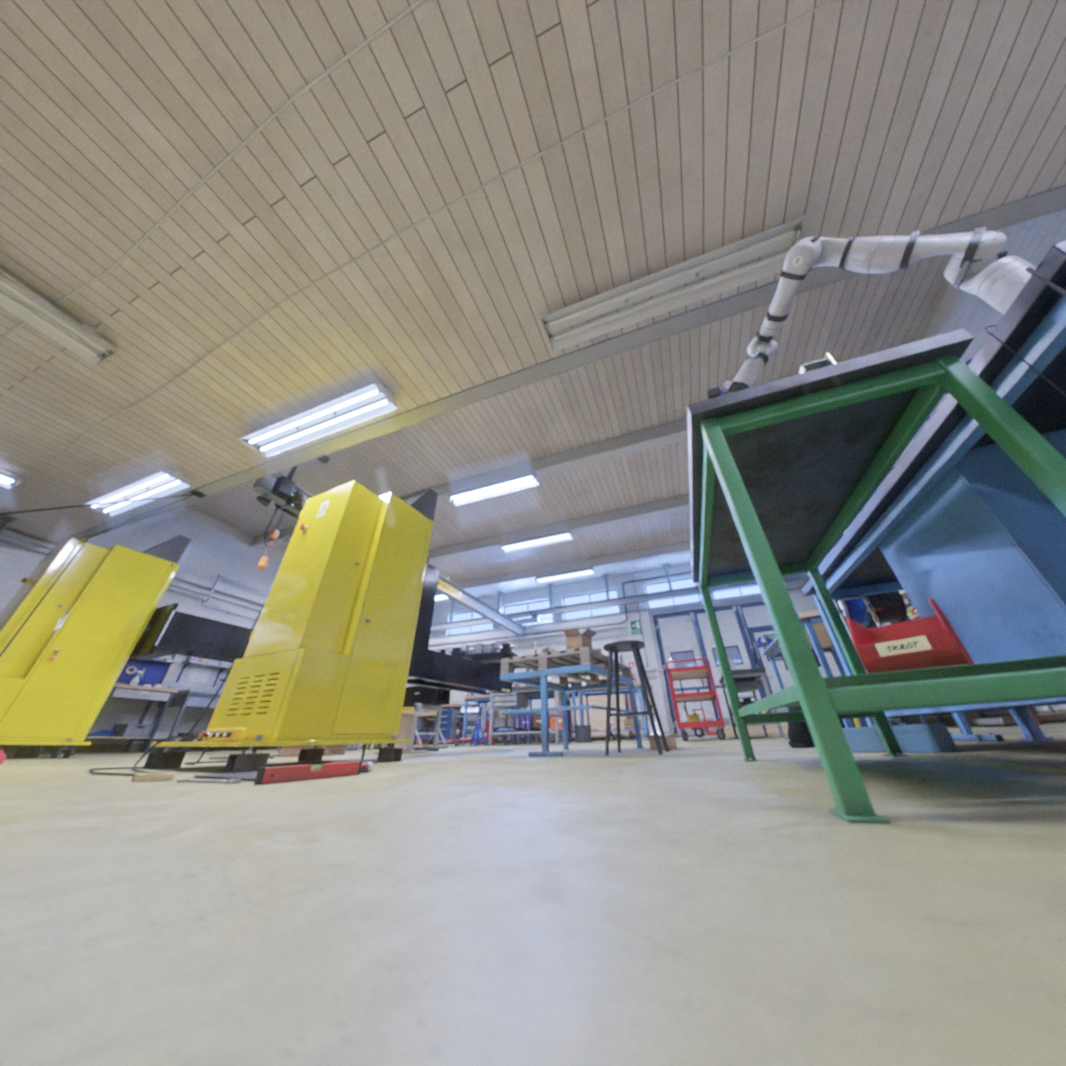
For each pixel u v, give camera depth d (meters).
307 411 2.871
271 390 2.799
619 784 0.960
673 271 2.105
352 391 2.833
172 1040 0.153
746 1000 0.171
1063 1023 0.138
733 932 0.233
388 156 1.681
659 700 7.889
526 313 2.347
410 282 2.165
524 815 0.622
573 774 1.248
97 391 2.744
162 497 3.660
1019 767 0.823
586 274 2.153
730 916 0.254
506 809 0.679
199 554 6.427
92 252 1.957
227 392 2.800
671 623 8.621
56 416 2.937
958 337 0.760
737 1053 0.141
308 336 2.435
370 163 1.699
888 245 0.967
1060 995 0.153
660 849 0.412
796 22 1.356
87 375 2.621
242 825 0.581
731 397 0.902
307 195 1.793
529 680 3.170
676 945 0.222
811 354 4.109
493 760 2.154
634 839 0.456
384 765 1.950
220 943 0.234
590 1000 0.177
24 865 0.375
